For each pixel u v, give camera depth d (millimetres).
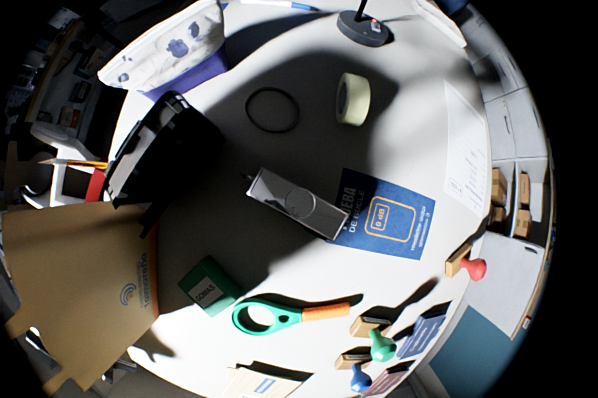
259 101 182
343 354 199
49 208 84
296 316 190
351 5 143
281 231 193
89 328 83
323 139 179
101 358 85
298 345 207
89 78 783
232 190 195
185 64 140
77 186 240
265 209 193
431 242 174
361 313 193
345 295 193
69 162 115
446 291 175
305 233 191
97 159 279
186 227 205
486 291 423
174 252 210
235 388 214
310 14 157
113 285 128
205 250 205
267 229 195
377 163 175
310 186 186
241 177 192
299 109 179
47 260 52
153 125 104
